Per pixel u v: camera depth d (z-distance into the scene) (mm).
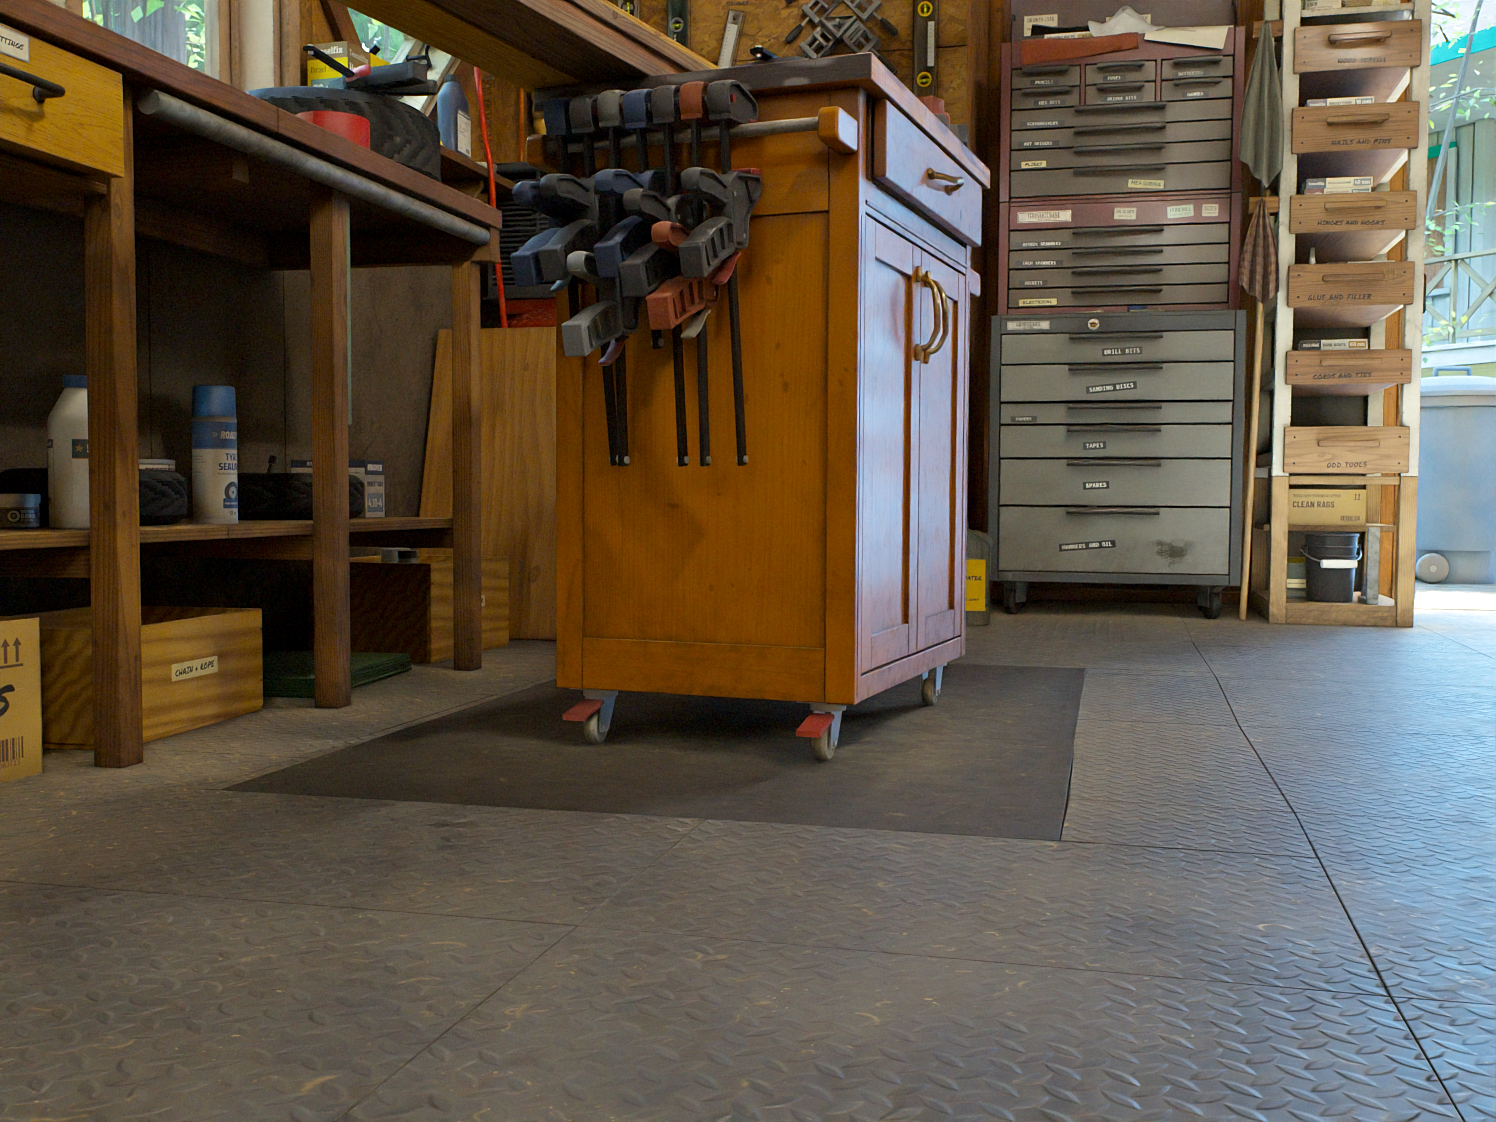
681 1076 866
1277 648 3294
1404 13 3801
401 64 2452
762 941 1127
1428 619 4086
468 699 2421
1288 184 3857
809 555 1860
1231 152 4066
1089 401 4128
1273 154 3843
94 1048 904
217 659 2163
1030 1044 919
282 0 2928
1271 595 3919
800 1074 869
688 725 2165
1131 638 3503
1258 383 3959
